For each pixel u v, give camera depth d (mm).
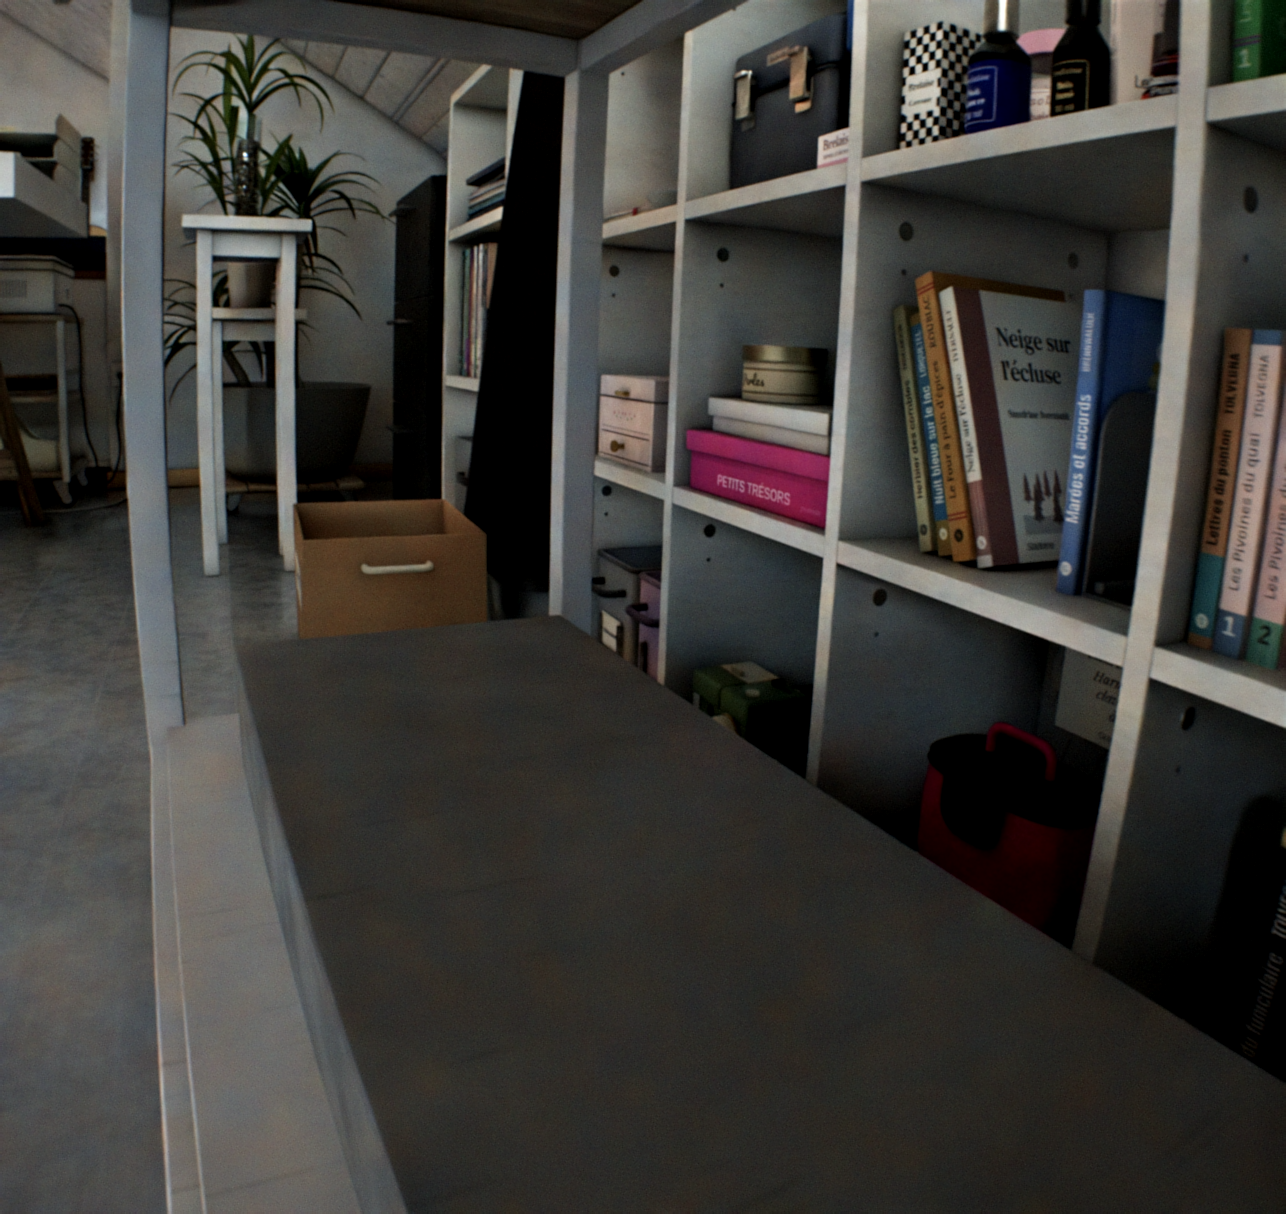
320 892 389
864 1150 265
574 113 869
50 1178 473
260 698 603
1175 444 475
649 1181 252
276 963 486
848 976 354
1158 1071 296
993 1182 251
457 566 1340
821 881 424
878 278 726
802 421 828
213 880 559
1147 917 551
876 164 684
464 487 2037
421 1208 235
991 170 620
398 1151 255
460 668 689
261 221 1787
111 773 997
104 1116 525
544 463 1448
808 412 819
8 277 2388
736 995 341
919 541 724
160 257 713
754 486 895
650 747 568
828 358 1077
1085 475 588
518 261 1477
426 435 2142
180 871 565
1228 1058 300
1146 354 594
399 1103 274
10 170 1621
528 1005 329
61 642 1420
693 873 428
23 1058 562
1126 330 581
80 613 1581
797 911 399
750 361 939
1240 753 565
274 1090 393
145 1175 487
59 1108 525
